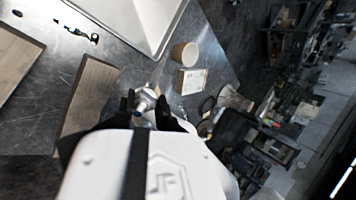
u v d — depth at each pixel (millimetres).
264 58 3896
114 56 448
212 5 1719
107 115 521
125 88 523
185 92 707
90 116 410
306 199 5088
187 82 683
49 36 331
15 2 278
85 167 67
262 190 327
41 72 348
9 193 1116
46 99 378
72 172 64
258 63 3741
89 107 400
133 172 69
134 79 532
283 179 5650
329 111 5462
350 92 5275
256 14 2543
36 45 268
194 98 874
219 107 1203
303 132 5736
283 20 2704
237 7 2074
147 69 552
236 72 3040
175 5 514
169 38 520
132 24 442
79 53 383
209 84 924
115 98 513
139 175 69
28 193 1213
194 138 113
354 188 4520
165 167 83
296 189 5330
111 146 79
